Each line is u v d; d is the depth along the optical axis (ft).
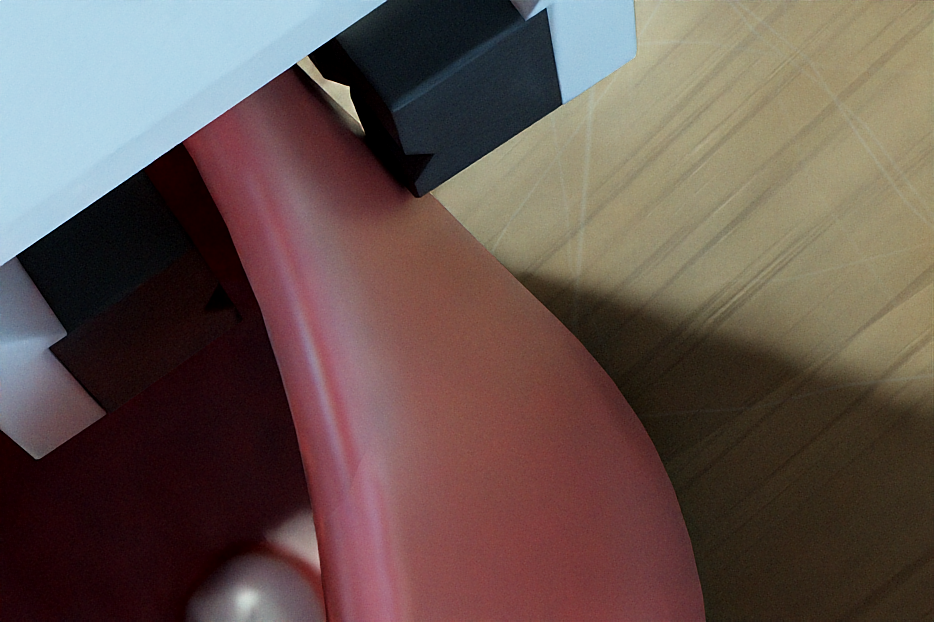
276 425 0.700
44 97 0.284
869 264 0.647
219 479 0.707
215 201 0.387
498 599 0.416
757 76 0.663
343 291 0.381
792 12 0.659
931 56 0.641
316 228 0.382
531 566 0.443
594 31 0.443
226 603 0.695
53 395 0.450
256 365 0.704
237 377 0.707
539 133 0.692
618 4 0.438
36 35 0.272
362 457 0.371
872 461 0.645
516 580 0.430
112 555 0.724
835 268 0.651
